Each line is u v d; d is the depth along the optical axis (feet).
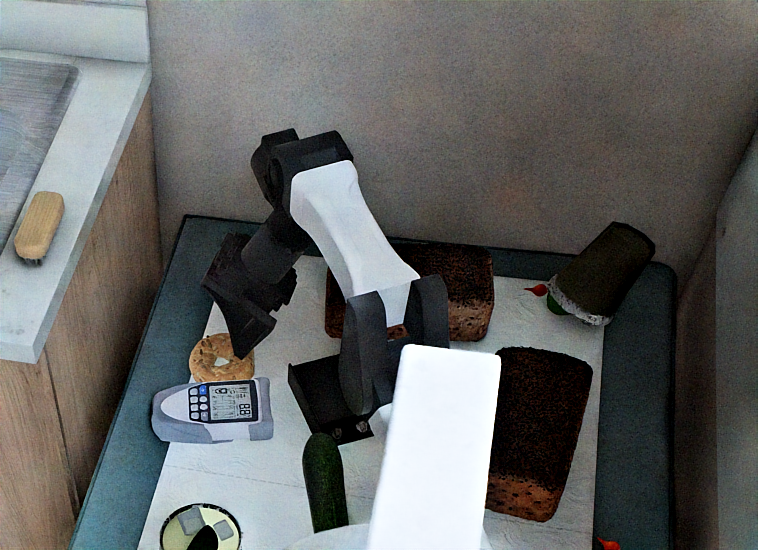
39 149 4.570
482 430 0.880
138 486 4.398
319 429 4.338
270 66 4.789
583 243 5.122
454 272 4.583
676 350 5.085
